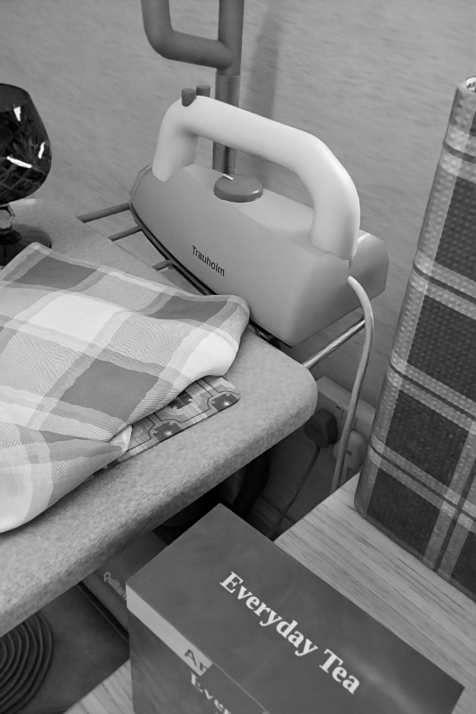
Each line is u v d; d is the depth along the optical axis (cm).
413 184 86.2
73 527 39.3
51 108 137.7
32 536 38.7
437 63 77.9
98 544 39.1
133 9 109.5
